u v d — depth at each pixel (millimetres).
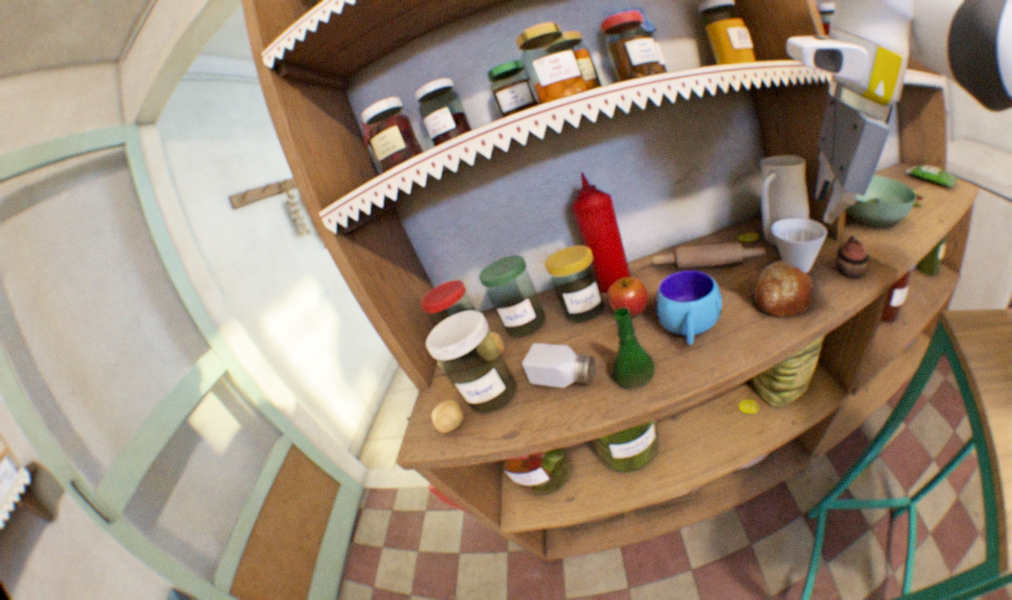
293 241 1478
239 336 874
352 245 428
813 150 390
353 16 281
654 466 539
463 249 658
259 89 1229
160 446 340
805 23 245
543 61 322
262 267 1200
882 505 260
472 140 335
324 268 1713
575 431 343
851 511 368
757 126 530
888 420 242
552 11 441
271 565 482
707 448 517
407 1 310
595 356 450
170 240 584
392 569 766
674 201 617
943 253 368
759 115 508
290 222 1478
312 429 1088
